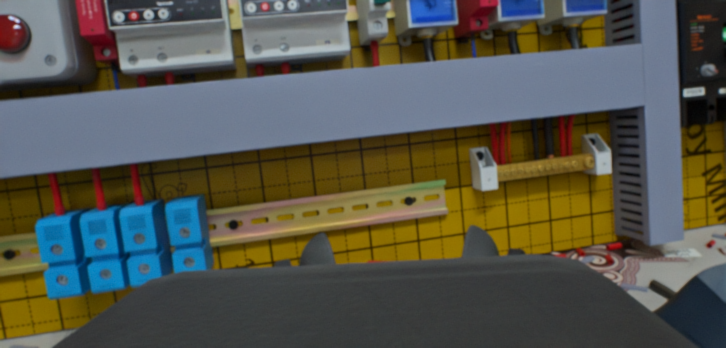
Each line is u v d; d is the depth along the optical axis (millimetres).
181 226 445
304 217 522
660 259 548
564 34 556
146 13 407
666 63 514
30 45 395
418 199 541
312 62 502
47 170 419
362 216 532
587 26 560
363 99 461
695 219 609
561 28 554
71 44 412
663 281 506
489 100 483
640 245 582
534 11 495
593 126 572
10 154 413
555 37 554
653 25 508
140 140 430
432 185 536
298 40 454
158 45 433
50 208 477
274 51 451
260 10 424
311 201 514
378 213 535
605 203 584
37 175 473
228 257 512
